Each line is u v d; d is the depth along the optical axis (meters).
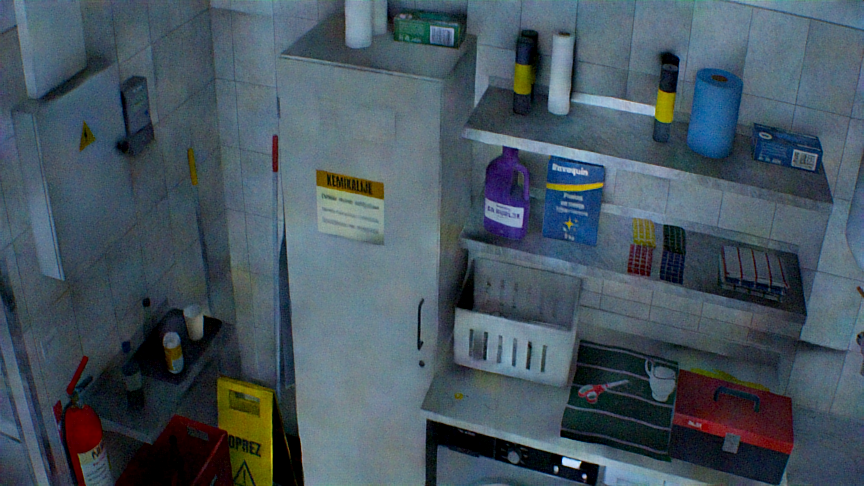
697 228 2.890
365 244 2.808
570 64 2.670
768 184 2.416
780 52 2.556
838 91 2.542
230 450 3.386
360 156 2.673
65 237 2.326
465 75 2.762
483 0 2.801
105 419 2.621
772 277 2.562
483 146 3.029
